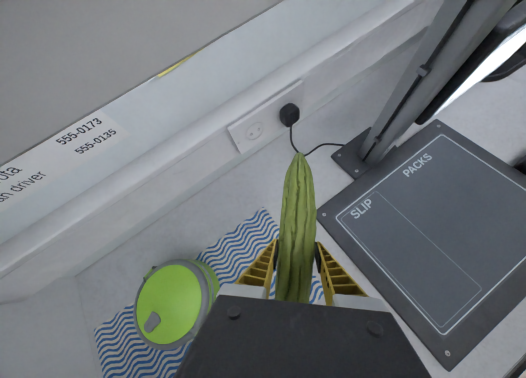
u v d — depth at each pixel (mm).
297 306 87
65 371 349
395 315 355
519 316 332
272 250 164
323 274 142
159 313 335
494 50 227
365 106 539
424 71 238
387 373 61
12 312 339
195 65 271
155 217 483
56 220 298
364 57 417
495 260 356
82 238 325
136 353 389
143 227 484
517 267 347
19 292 332
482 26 182
